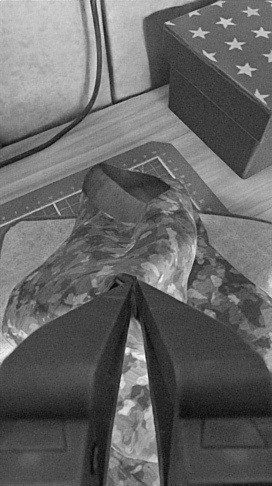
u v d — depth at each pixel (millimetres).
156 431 102
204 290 210
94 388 70
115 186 276
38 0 246
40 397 66
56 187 292
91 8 245
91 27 280
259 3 285
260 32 266
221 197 291
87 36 285
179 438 67
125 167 303
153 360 113
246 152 274
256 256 243
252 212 284
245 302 203
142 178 274
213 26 269
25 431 65
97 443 94
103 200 271
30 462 60
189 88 295
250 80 239
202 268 221
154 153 311
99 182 273
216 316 197
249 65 246
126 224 237
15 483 57
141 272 152
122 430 162
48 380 67
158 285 163
